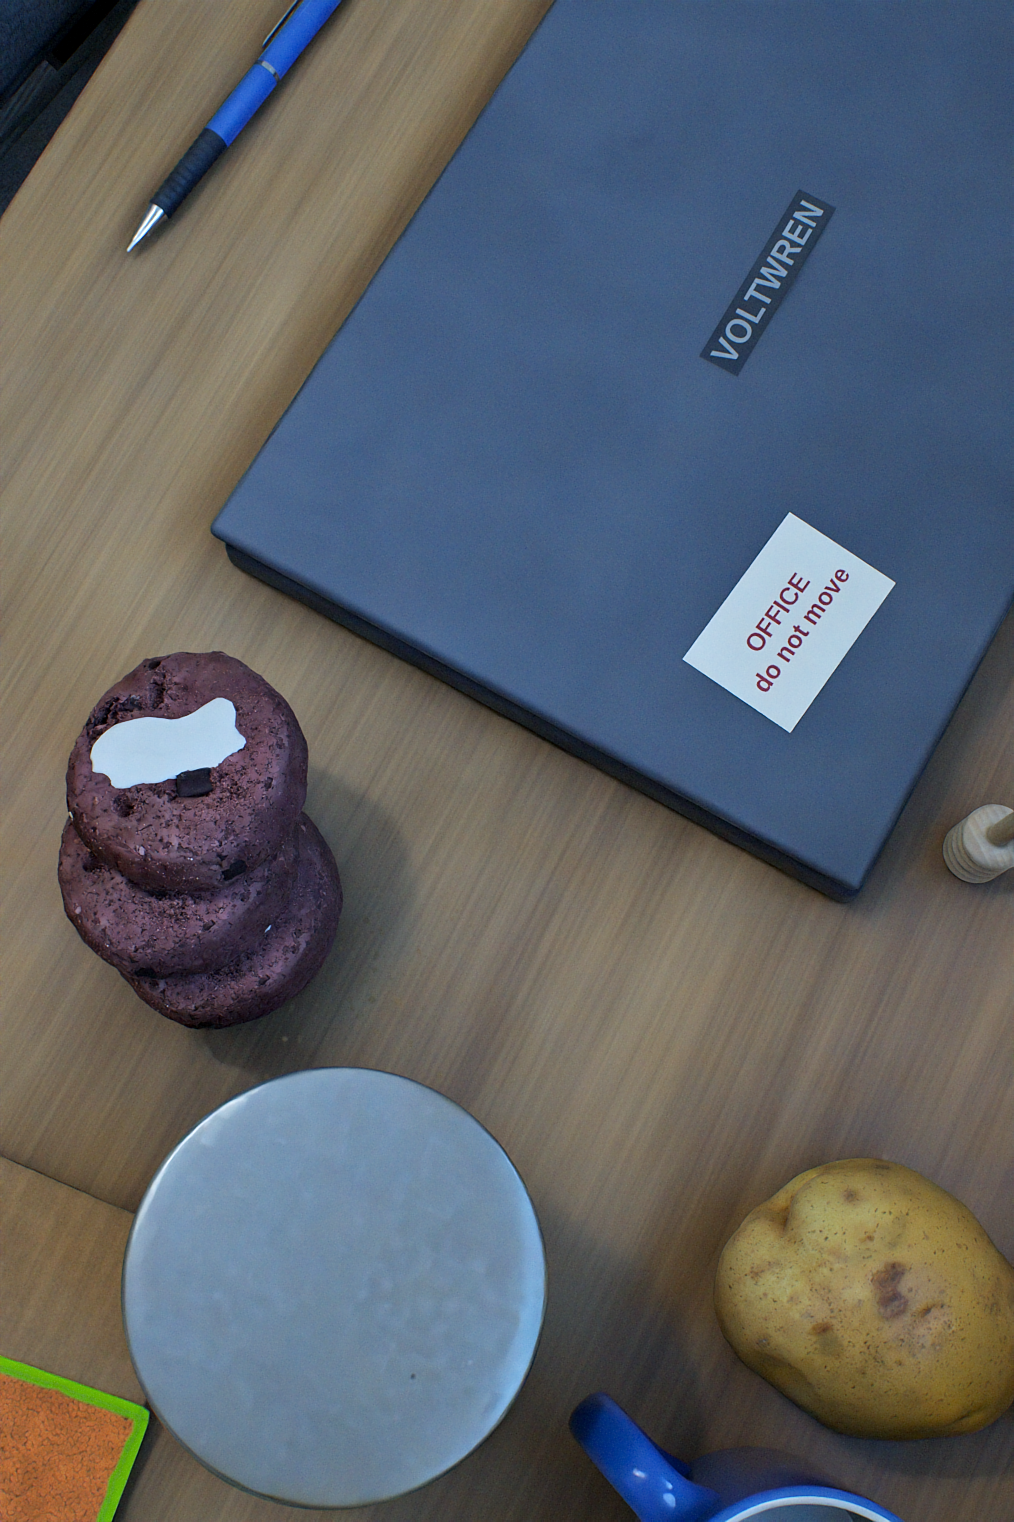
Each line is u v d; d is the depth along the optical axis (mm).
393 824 559
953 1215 477
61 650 572
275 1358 408
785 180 586
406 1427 406
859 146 589
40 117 942
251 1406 405
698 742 539
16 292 602
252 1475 402
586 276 576
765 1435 517
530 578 551
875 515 558
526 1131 537
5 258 605
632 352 570
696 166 587
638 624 548
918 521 557
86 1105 537
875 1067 543
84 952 548
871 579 552
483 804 561
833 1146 537
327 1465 403
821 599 550
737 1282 480
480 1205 419
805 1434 517
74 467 587
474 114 621
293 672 571
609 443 562
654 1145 537
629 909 554
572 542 554
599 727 540
